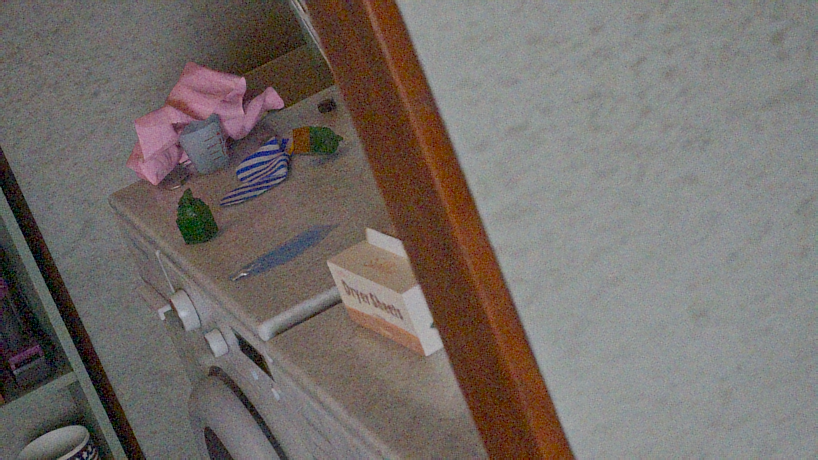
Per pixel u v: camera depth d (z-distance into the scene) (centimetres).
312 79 394.8
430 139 144.0
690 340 153.3
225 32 393.6
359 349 242.5
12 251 384.2
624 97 147.9
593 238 149.3
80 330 396.2
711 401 154.9
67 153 388.8
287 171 299.0
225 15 393.0
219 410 291.2
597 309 150.5
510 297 148.2
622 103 147.9
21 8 381.0
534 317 149.1
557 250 148.6
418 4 141.8
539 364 150.0
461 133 144.6
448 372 229.7
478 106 144.6
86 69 386.9
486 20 143.6
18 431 407.9
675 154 150.0
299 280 266.0
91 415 391.4
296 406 250.7
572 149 147.4
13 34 381.5
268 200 294.2
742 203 152.5
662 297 151.9
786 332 155.7
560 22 145.3
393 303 235.9
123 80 389.4
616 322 151.2
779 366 156.1
